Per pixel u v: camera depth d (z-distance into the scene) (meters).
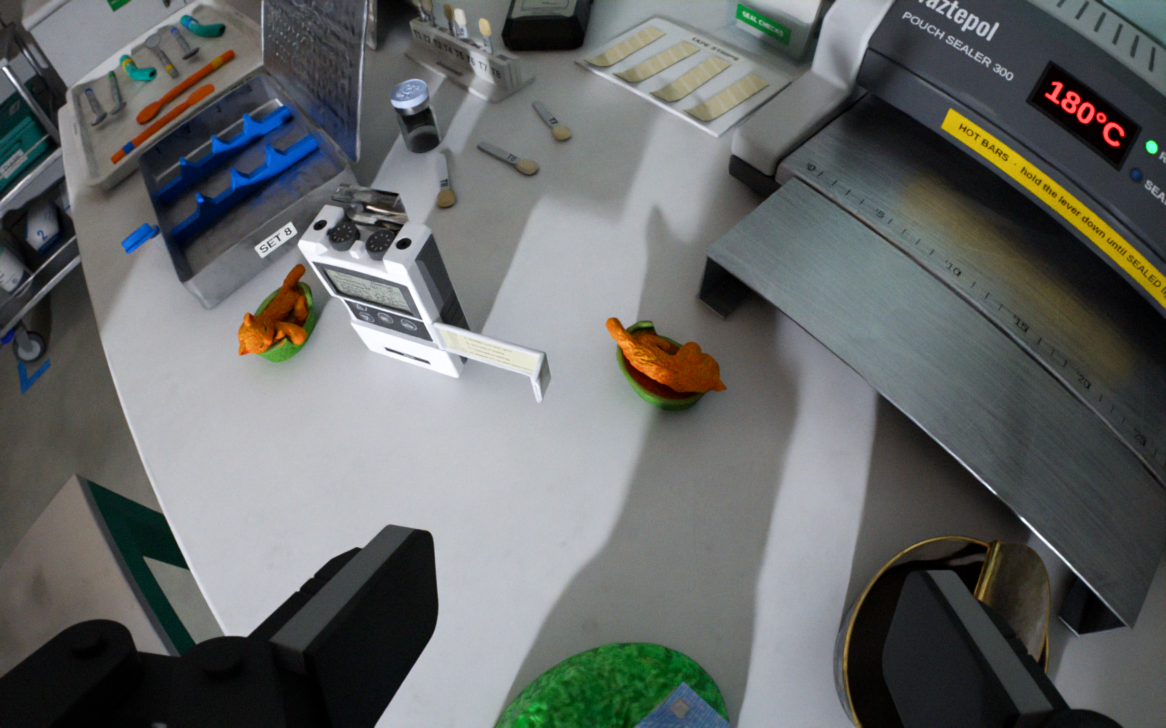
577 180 0.385
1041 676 0.055
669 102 0.418
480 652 0.248
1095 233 0.253
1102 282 0.275
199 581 0.263
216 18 0.579
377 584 0.074
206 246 0.378
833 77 0.339
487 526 0.277
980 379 0.249
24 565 0.349
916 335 0.263
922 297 0.273
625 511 0.278
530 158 0.398
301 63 0.368
